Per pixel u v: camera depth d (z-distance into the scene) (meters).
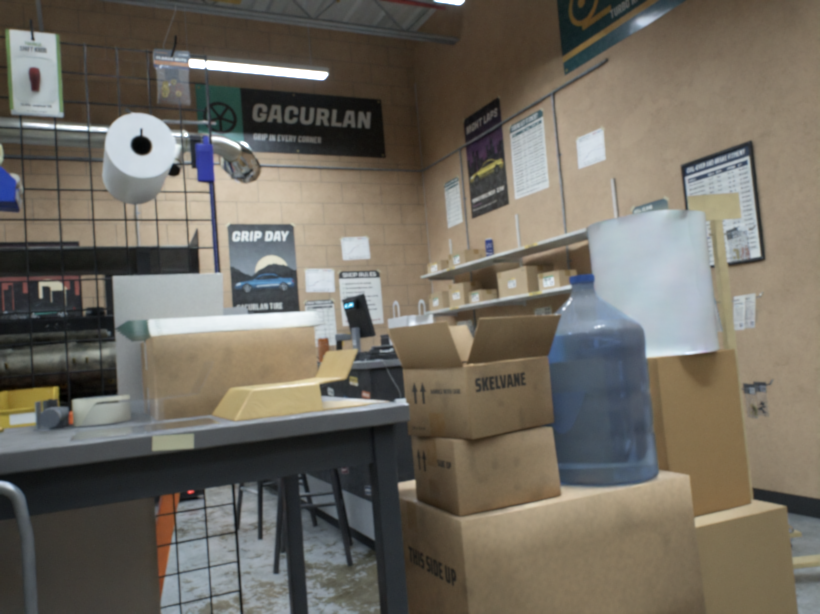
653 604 1.541
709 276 1.980
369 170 6.873
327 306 6.560
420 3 5.410
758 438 3.707
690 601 1.588
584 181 4.874
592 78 4.748
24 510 0.952
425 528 1.504
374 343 6.730
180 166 1.892
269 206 6.413
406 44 7.179
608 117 4.625
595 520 1.497
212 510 4.793
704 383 1.937
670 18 4.109
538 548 1.429
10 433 1.295
